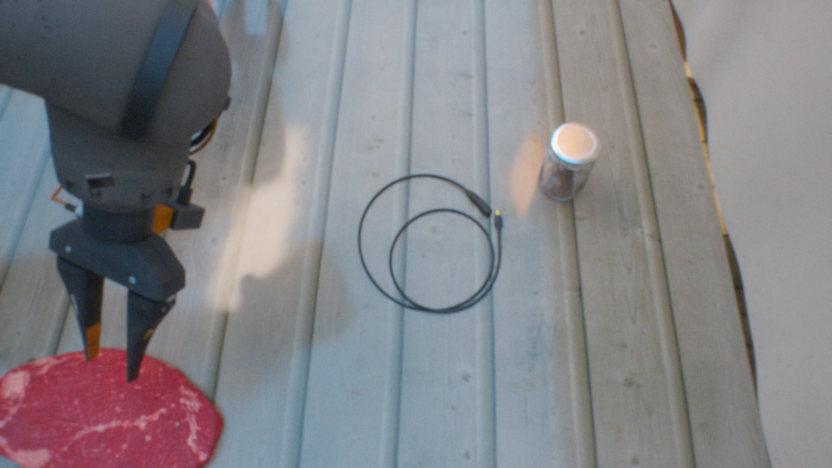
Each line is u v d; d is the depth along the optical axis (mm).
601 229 634
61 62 298
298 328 605
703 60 688
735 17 611
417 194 667
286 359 591
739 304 1296
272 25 799
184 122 367
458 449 544
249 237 656
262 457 551
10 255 664
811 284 477
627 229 632
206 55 354
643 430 540
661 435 537
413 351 587
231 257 646
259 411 570
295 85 749
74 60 300
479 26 775
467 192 655
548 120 701
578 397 558
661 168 663
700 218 633
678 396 552
